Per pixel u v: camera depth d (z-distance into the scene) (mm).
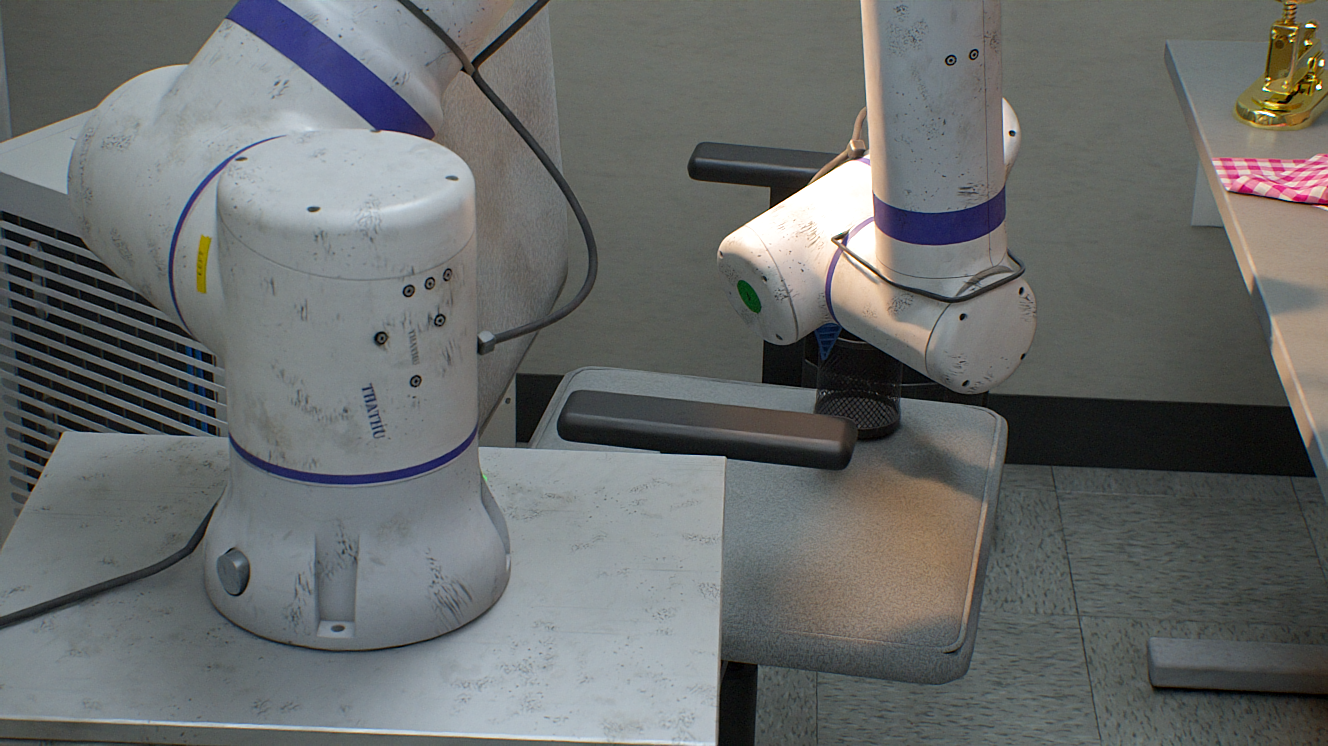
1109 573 3169
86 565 1733
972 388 1975
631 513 1814
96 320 2798
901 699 2908
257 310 1583
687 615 1694
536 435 2475
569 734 1569
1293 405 1976
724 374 3384
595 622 1684
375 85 1717
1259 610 3100
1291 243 2214
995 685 2939
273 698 1596
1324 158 2372
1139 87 3190
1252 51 2661
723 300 3339
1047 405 3377
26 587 1706
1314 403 1941
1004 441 2494
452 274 1596
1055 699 2916
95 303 2789
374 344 1578
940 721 2871
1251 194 2311
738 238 2065
